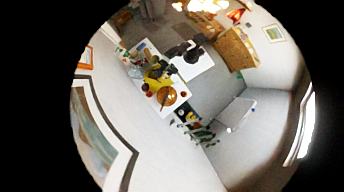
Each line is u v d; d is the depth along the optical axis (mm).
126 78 492
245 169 549
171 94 580
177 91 688
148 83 604
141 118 415
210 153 1121
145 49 482
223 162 842
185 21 1114
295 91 406
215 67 1584
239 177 510
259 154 566
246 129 1020
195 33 1274
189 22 1146
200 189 280
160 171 232
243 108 1275
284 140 364
